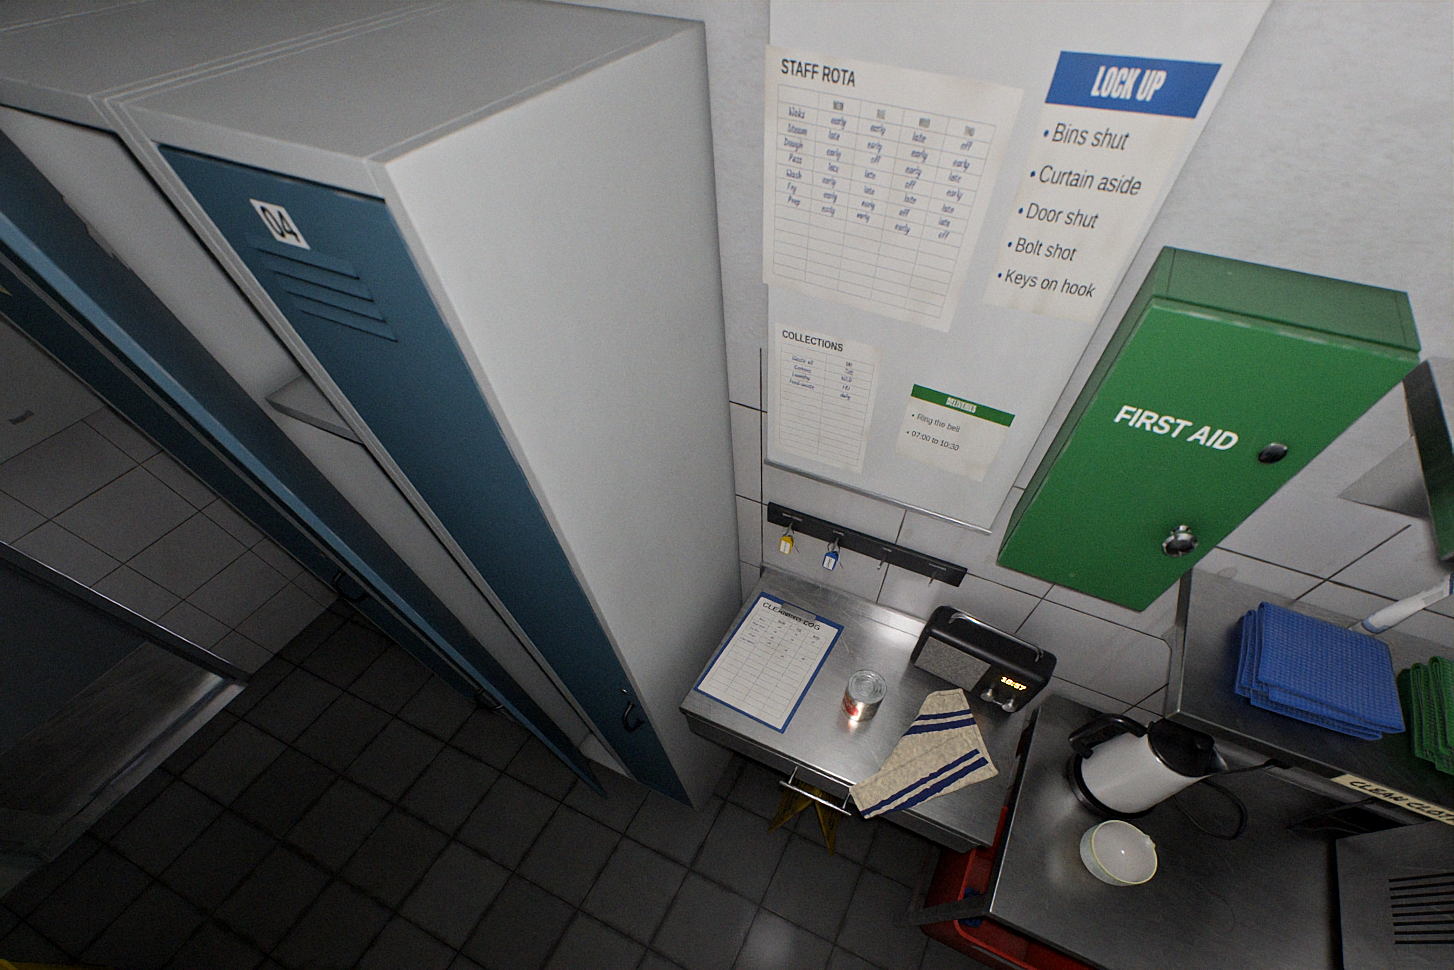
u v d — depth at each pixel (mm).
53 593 1652
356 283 423
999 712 1055
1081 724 1132
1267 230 465
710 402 808
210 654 2040
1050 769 1080
